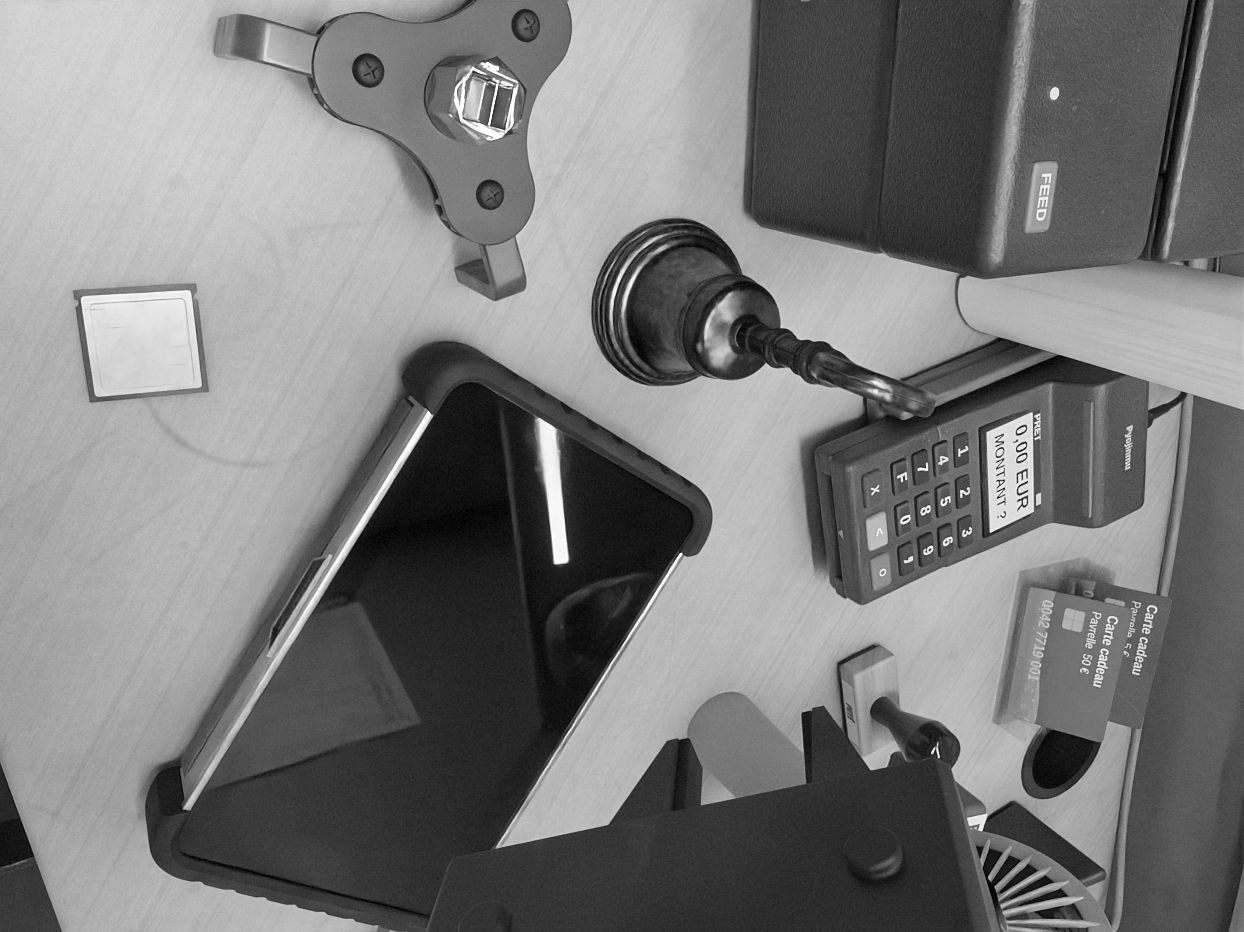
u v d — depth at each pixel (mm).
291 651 382
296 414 388
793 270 465
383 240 381
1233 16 338
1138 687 613
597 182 410
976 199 326
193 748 401
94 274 344
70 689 385
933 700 606
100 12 321
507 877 132
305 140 359
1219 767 689
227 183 352
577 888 126
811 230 403
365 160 369
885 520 482
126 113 333
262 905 451
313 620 382
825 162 388
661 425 461
